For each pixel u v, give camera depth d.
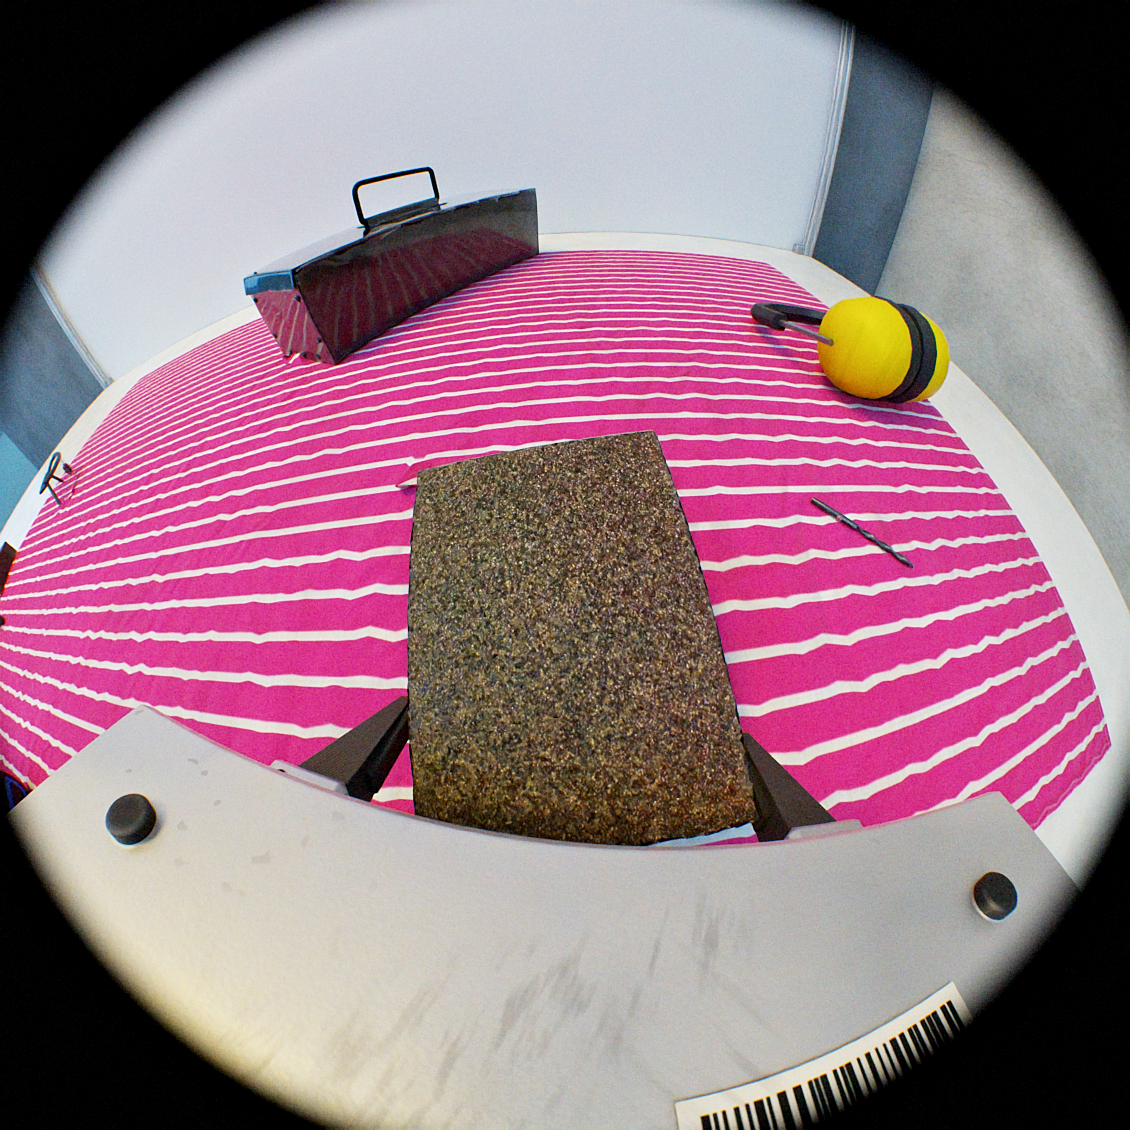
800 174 0.418
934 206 0.369
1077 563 0.156
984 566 0.162
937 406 0.258
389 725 0.077
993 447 0.230
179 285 0.451
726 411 0.235
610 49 0.265
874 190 0.438
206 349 0.440
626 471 0.099
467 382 0.263
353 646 0.157
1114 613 0.125
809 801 0.062
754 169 0.429
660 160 0.437
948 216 0.351
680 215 0.524
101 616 0.167
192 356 0.440
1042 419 0.321
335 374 0.295
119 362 0.520
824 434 0.224
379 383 0.275
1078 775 0.081
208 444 0.261
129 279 0.378
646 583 0.085
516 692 0.078
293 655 0.154
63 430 0.661
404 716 0.083
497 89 0.321
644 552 0.089
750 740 0.084
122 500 0.238
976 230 0.307
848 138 0.358
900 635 0.146
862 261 0.592
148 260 0.371
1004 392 0.390
